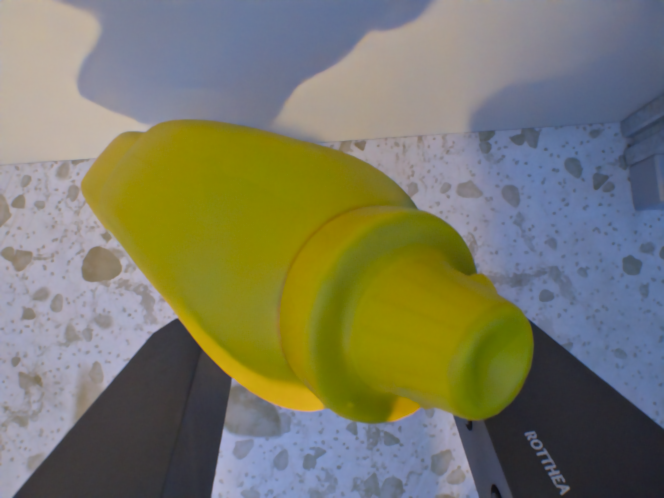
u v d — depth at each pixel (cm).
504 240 28.8
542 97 24.9
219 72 20.3
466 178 29.3
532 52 20.1
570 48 20.0
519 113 27.0
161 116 24.5
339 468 27.7
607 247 28.5
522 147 29.4
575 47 19.9
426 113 26.2
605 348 27.9
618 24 18.3
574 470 7.7
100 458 9.0
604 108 26.9
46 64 18.8
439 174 29.4
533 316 28.2
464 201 29.2
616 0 16.8
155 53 18.5
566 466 7.7
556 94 24.6
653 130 27.1
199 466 10.1
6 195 30.4
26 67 18.9
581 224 28.7
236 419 28.2
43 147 27.9
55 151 28.7
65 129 25.4
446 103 24.9
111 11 15.7
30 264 29.8
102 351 29.0
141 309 29.2
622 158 29.1
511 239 28.8
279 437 28.0
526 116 27.5
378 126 27.7
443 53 19.8
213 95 22.4
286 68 20.3
